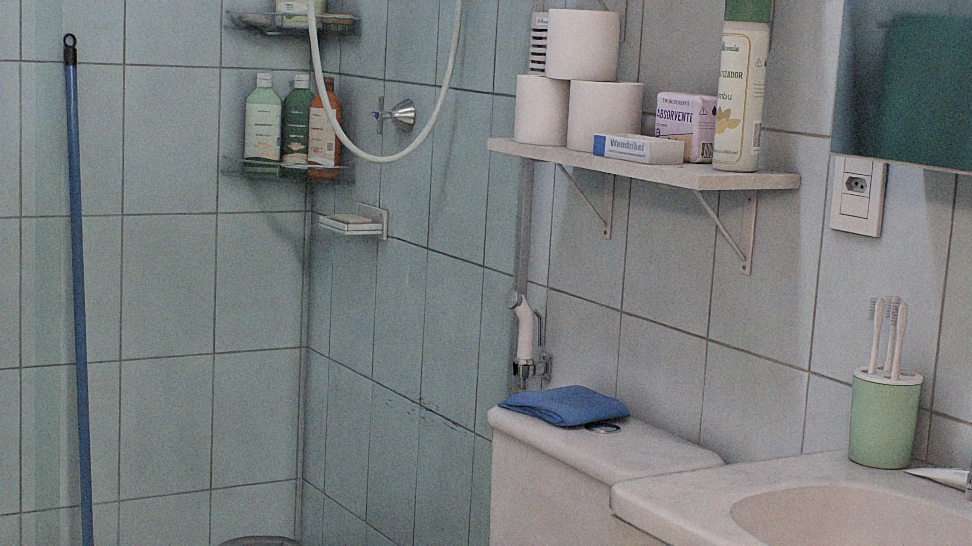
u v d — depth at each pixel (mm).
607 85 2015
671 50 2089
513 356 2457
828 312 1844
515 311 2348
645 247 2160
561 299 2356
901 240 1735
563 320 2353
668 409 2130
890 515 1590
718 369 2031
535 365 2379
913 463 1701
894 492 1591
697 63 2041
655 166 1878
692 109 1939
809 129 1859
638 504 1509
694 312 2070
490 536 2217
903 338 1739
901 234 1735
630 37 2170
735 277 1992
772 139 1918
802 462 1680
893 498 1589
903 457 1671
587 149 2036
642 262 2168
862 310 1794
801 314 1885
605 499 1950
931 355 1703
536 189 2404
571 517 2023
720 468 1639
